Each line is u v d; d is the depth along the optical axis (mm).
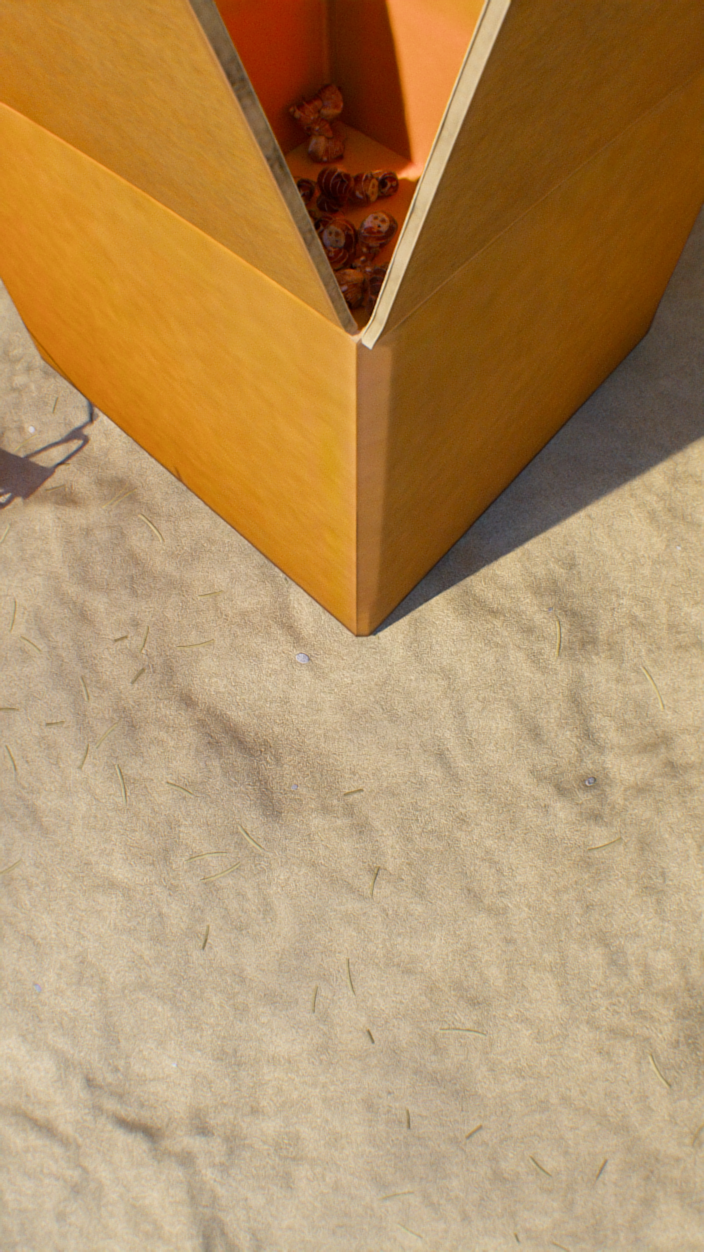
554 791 530
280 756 538
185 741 541
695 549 576
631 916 506
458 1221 449
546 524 581
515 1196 454
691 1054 479
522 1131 467
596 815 525
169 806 529
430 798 530
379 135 661
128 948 502
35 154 323
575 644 557
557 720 543
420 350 295
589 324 457
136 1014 489
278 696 549
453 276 273
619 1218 447
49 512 583
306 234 210
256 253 253
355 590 475
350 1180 459
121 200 302
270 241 230
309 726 543
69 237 372
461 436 408
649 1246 440
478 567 572
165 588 567
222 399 394
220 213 239
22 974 496
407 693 549
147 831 525
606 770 533
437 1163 461
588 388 578
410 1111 471
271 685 551
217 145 186
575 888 512
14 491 588
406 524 439
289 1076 478
